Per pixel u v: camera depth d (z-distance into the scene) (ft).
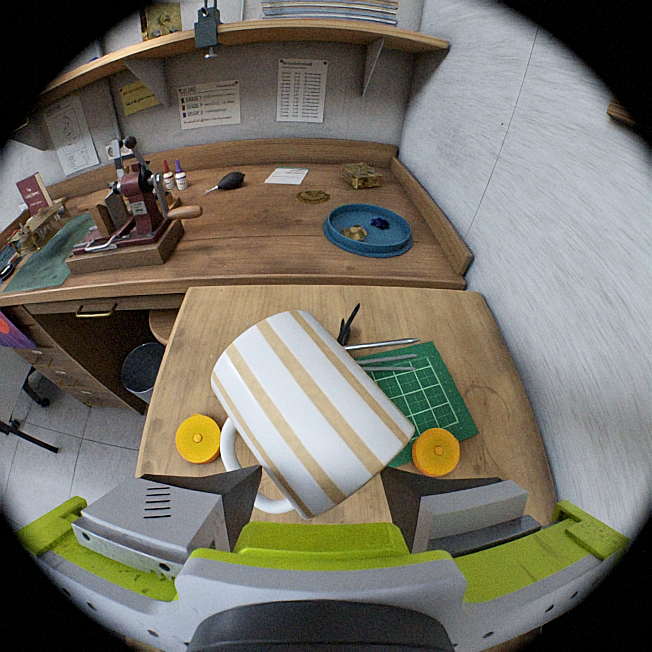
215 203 1.925
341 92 2.021
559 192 0.729
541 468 0.753
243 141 2.322
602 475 0.523
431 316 1.197
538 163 0.799
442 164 1.661
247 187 2.126
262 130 2.311
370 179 2.182
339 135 2.413
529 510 0.660
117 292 1.375
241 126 2.243
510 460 0.785
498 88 0.875
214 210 1.848
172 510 0.194
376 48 1.368
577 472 0.636
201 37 0.999
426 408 0.907
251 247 1.547
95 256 1.291
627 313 0.505
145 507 0.187
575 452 0.669
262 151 2.441
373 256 1.536
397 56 1.681
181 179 2.047
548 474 0.735
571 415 0.723
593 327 0.649
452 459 0.749
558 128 0.629
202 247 1.539
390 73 1.837
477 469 0.773
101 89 1.492
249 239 1.600
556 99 0.577
